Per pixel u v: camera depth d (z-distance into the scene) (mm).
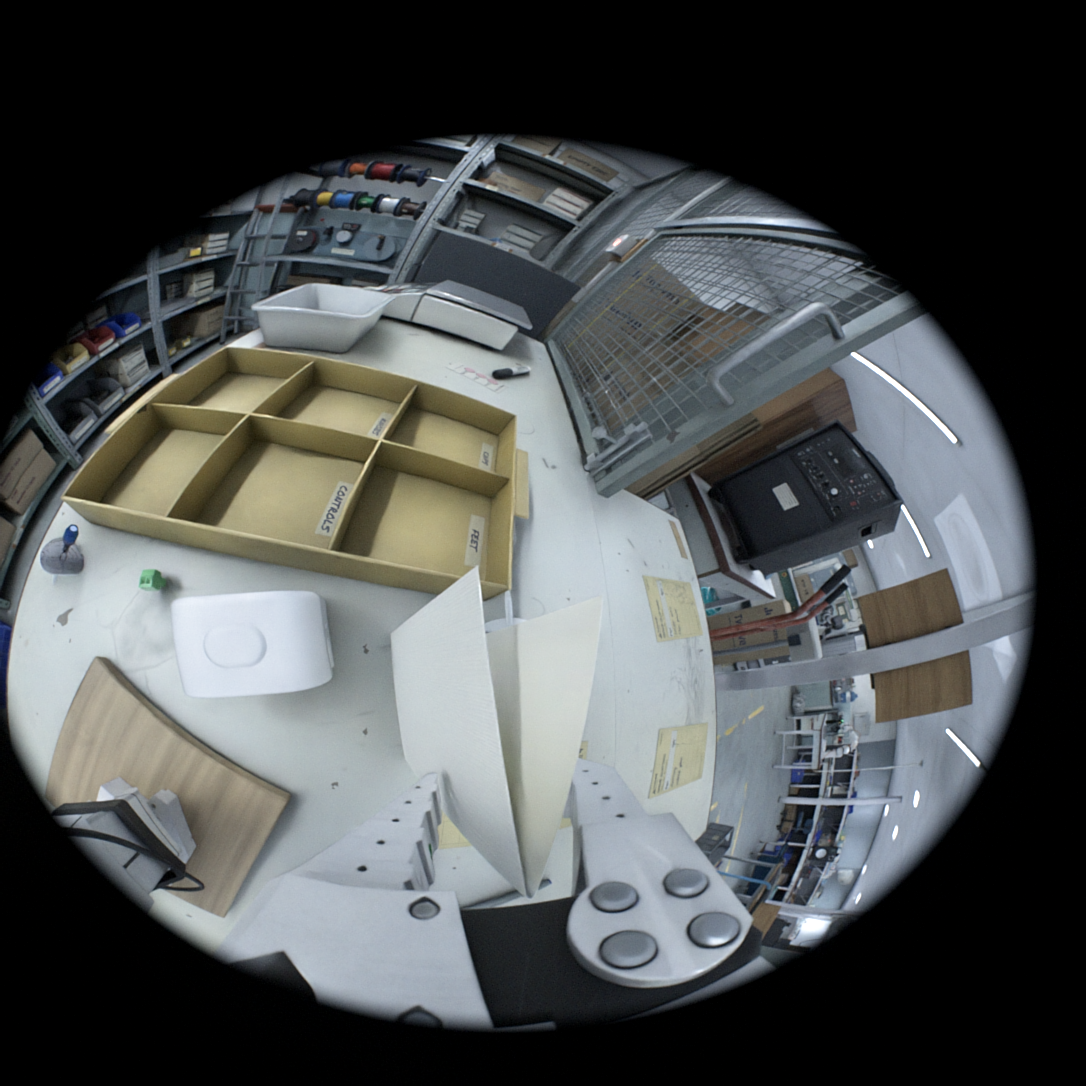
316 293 210
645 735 268
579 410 394
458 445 280
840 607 3698
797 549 674
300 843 96
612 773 69
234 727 114
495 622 222
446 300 315
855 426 486
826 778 2330
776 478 707
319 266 673
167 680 99
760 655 1577
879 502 383
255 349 150
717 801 1616
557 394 476
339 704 155
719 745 1833
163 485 121
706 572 874
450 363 353
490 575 228
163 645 104
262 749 118
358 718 157
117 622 86
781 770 2721
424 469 232
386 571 170
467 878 129
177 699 99
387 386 238
